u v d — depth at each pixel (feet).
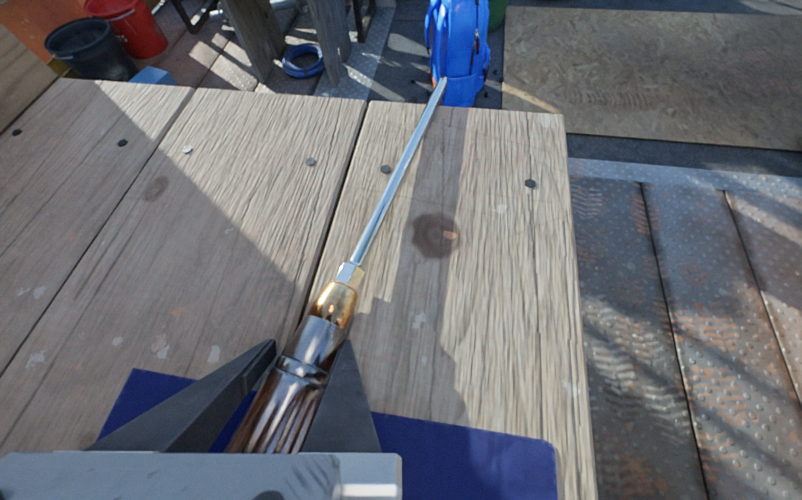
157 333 0.576
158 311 0.596
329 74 4.955
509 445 0.470
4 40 0.824
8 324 0.598
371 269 0.614
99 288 0.623
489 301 0.574
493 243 0.627
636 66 5.004
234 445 0.407
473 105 4.823
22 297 0.623
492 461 0.462
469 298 0.578
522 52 5.305
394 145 0.759
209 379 0.396
